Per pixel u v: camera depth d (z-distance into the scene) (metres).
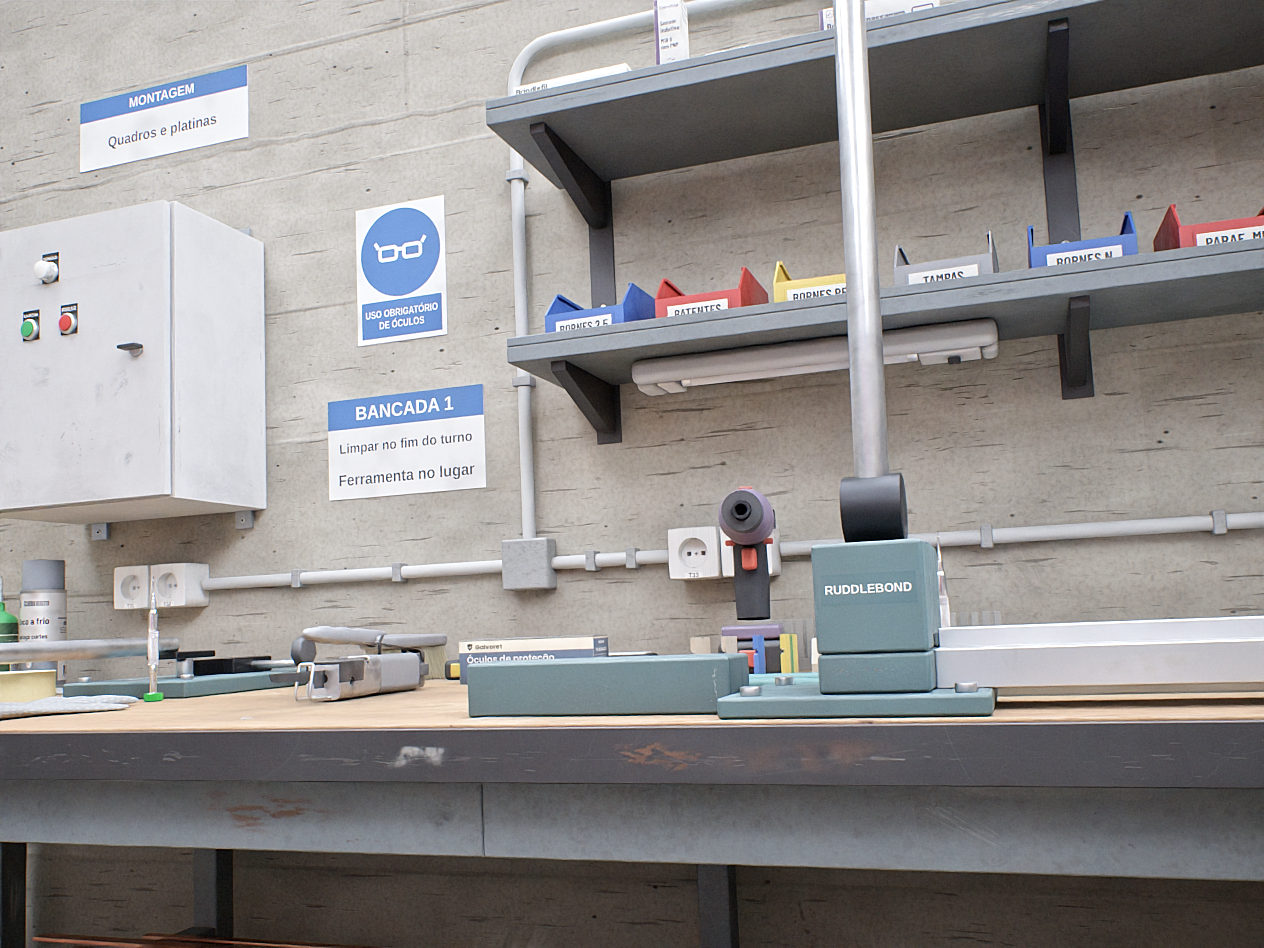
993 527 1.403
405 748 0.806
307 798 0.885
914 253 1.463
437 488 1.664
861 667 0.723
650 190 1.592
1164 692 0.804
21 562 1.918
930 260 1.455
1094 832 0.698
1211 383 1.335
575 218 1.627
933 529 1.427
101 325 1.615
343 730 0.825
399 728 0.813
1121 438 1.363
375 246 1.733
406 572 1.646
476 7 1.710
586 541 1.581
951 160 1.457
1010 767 0.672
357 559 1.701
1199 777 0.639
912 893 1.400
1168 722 0.647
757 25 1.559
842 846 0.747
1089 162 1.400
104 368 1.607
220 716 0.976
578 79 1.401
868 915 1.415
